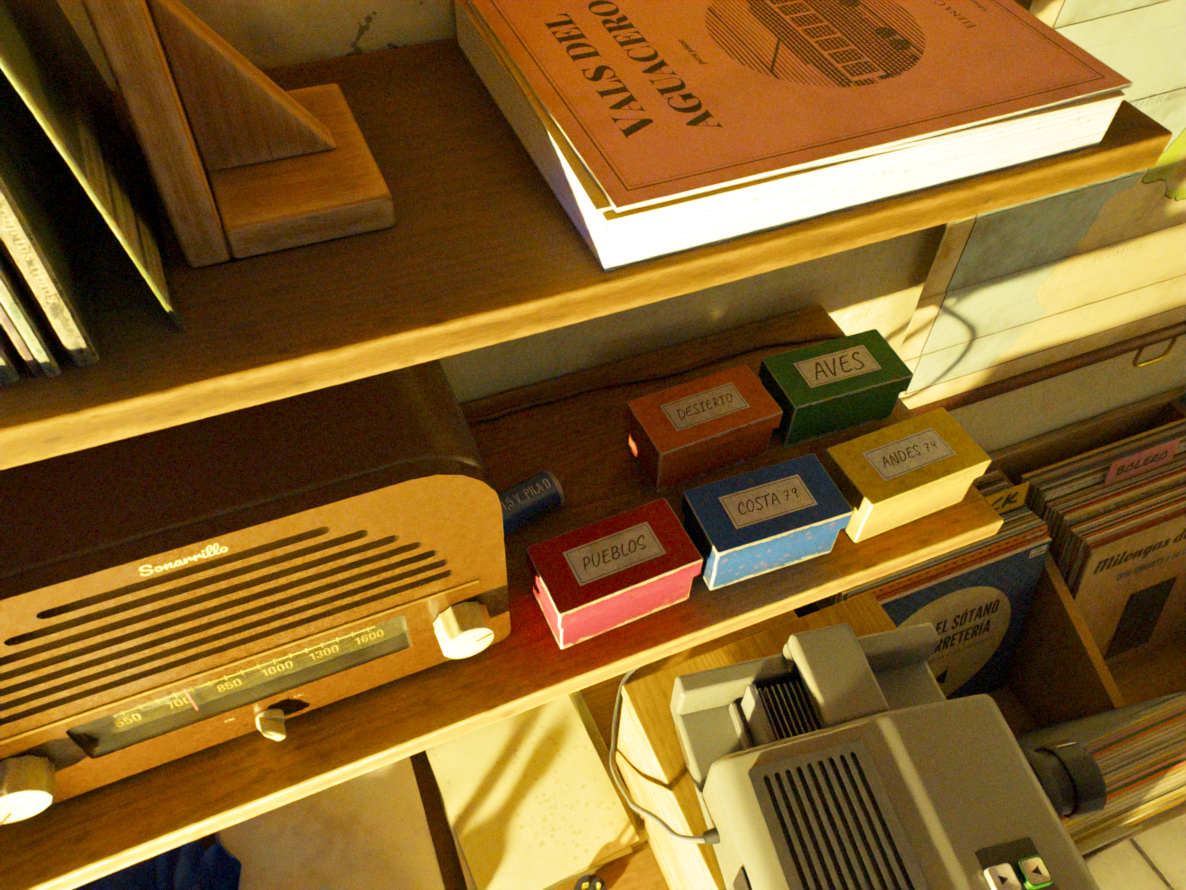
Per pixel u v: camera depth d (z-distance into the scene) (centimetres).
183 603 54.0
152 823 63.2
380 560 57.8
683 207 46.9
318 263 47.5
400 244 48.7
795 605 77.1
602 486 82.3
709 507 73.7
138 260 40.6
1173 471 140.1
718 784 81.1
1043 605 138.9
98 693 56.4
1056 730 132.2
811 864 75.8
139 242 42.0
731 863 80.5
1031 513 134.0
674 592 73.3
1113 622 145.6
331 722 67.9
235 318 44.8
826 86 53.0
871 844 76.1
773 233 50.4
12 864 61.6
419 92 57.9
